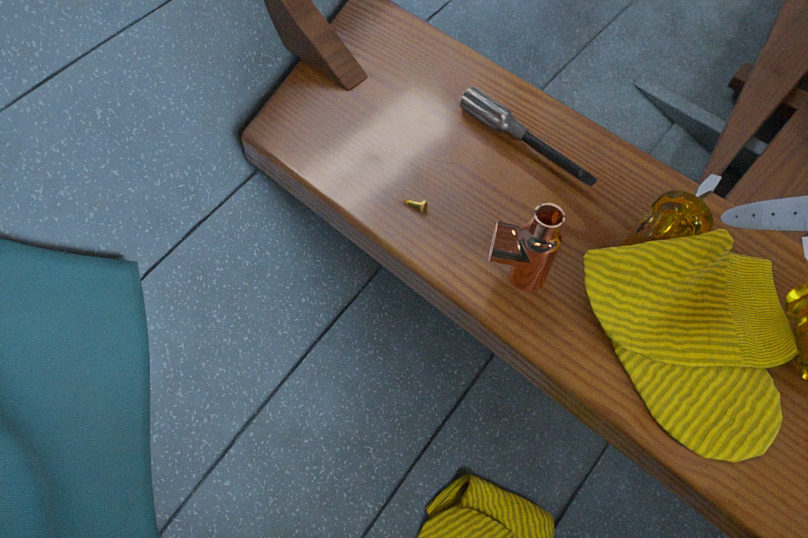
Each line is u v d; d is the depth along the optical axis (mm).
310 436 508
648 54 899
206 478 449
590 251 406
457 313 427
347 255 570
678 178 484
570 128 507
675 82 894
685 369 394
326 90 518
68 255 385
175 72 460
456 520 534
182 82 465
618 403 385
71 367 381
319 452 510
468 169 480
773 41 898
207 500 446
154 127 448
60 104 393
